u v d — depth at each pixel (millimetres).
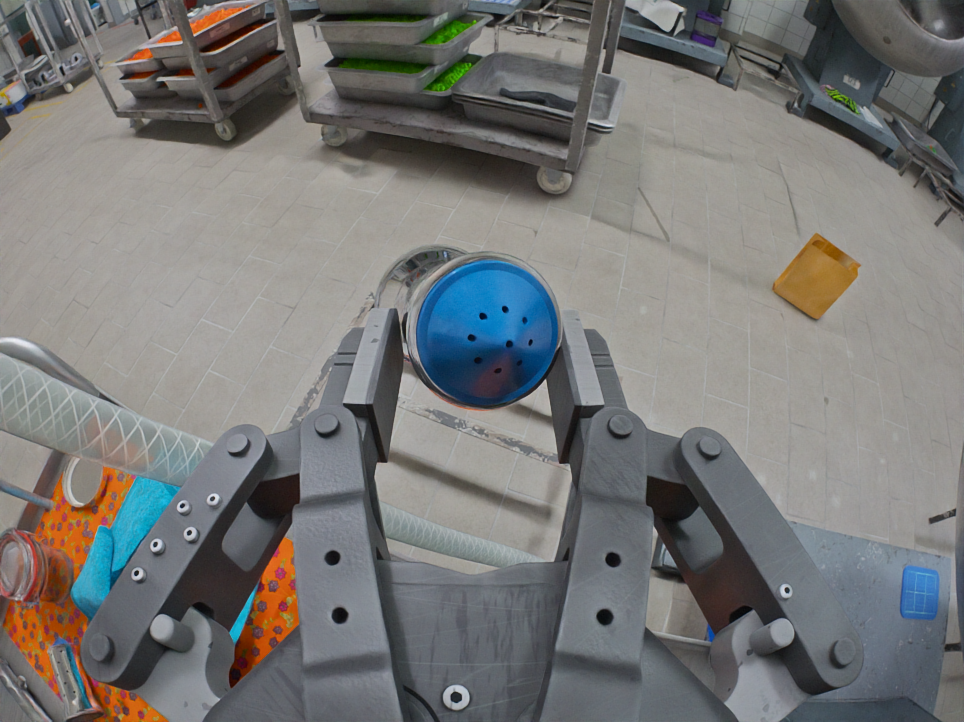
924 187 1923
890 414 1049
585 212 1449
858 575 635
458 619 56
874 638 555
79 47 4203
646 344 1174
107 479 357
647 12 2029
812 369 1137
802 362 1150
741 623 57
